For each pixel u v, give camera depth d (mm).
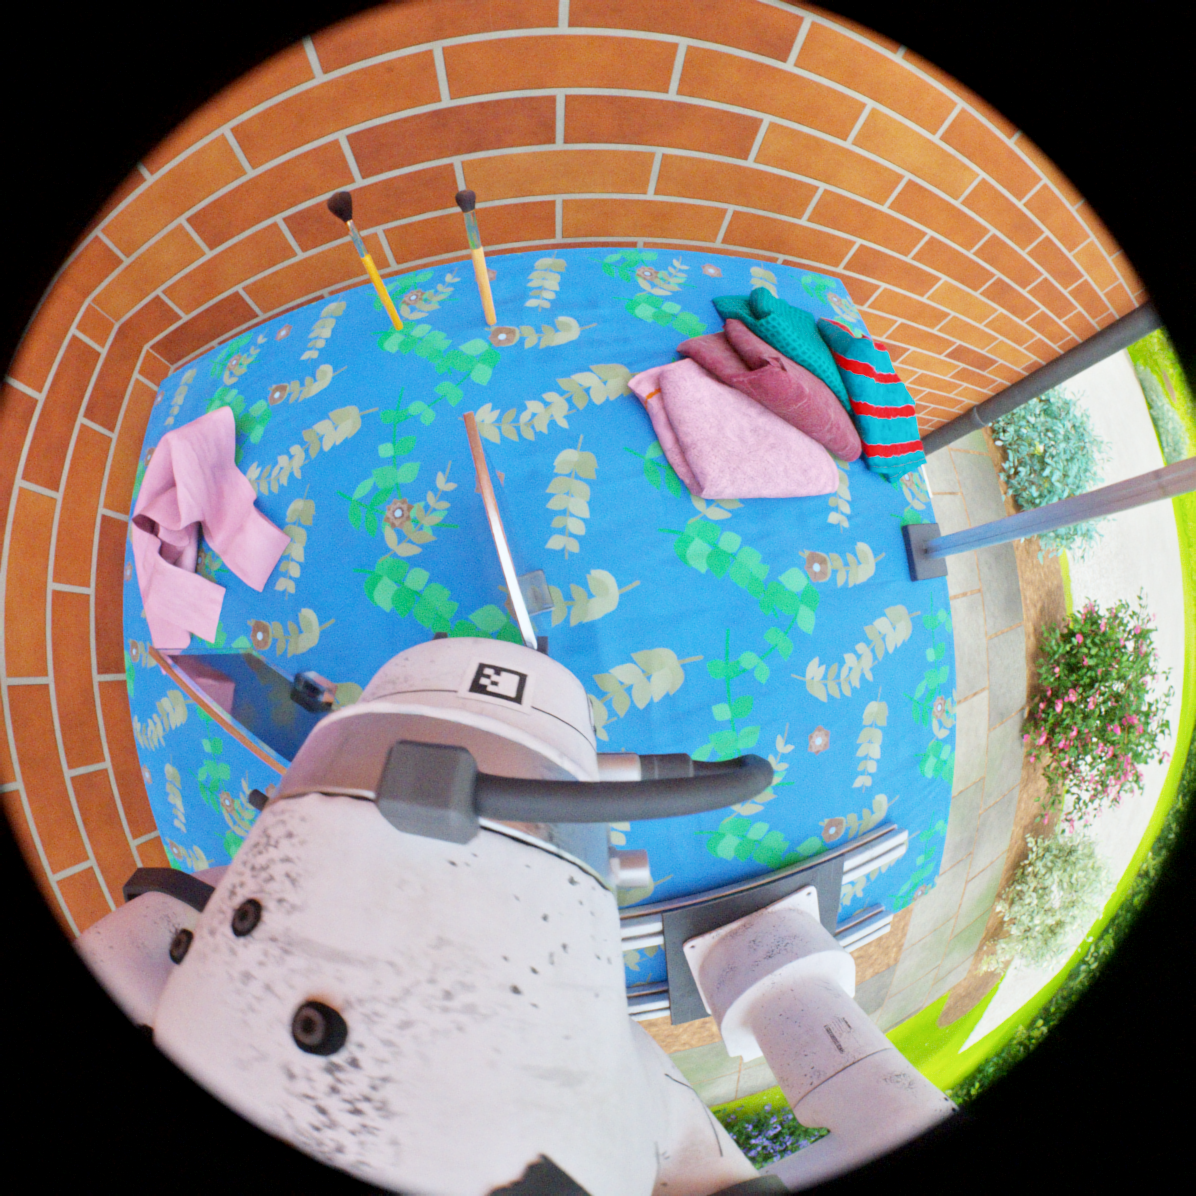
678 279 360
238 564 275
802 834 312
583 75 160
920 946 1131
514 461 326
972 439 1406
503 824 52
